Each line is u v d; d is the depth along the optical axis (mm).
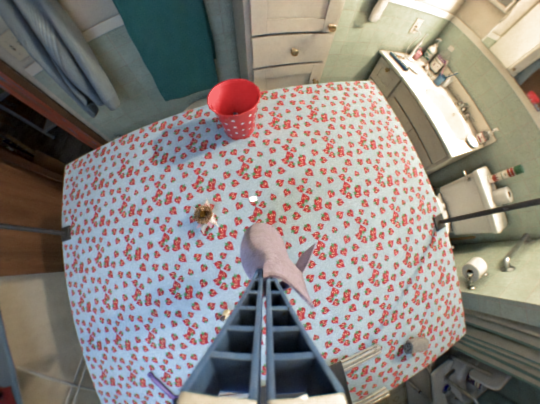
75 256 495
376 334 470
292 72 759
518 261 502
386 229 558
